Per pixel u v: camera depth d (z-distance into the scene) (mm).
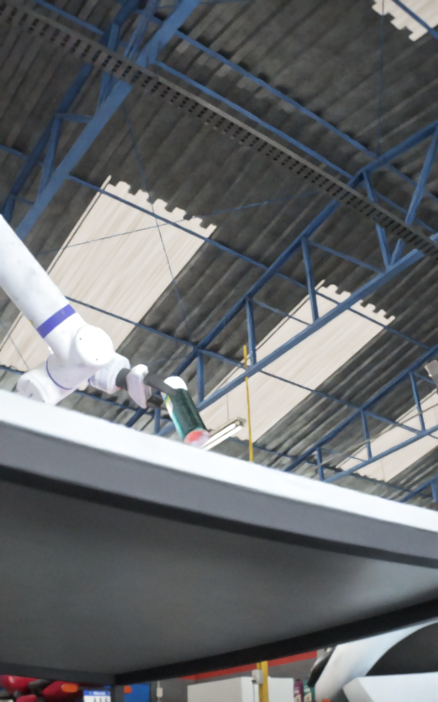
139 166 5821
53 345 1455
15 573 1142
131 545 997
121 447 721
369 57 4893
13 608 1400
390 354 8232
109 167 5784
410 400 9033
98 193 5964
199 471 771
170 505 737
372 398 8680
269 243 6683
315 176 3932
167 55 5058
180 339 7501
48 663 2195
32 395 1519
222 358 7105
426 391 8896
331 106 5464
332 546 887
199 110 3512
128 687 3538
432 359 8413
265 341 7732
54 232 6182
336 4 4470
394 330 7854
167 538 969
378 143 5635
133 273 6735
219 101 5426
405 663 1799
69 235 6276
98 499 717
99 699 3383
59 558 1057
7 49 4785
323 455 9799
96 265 6586
